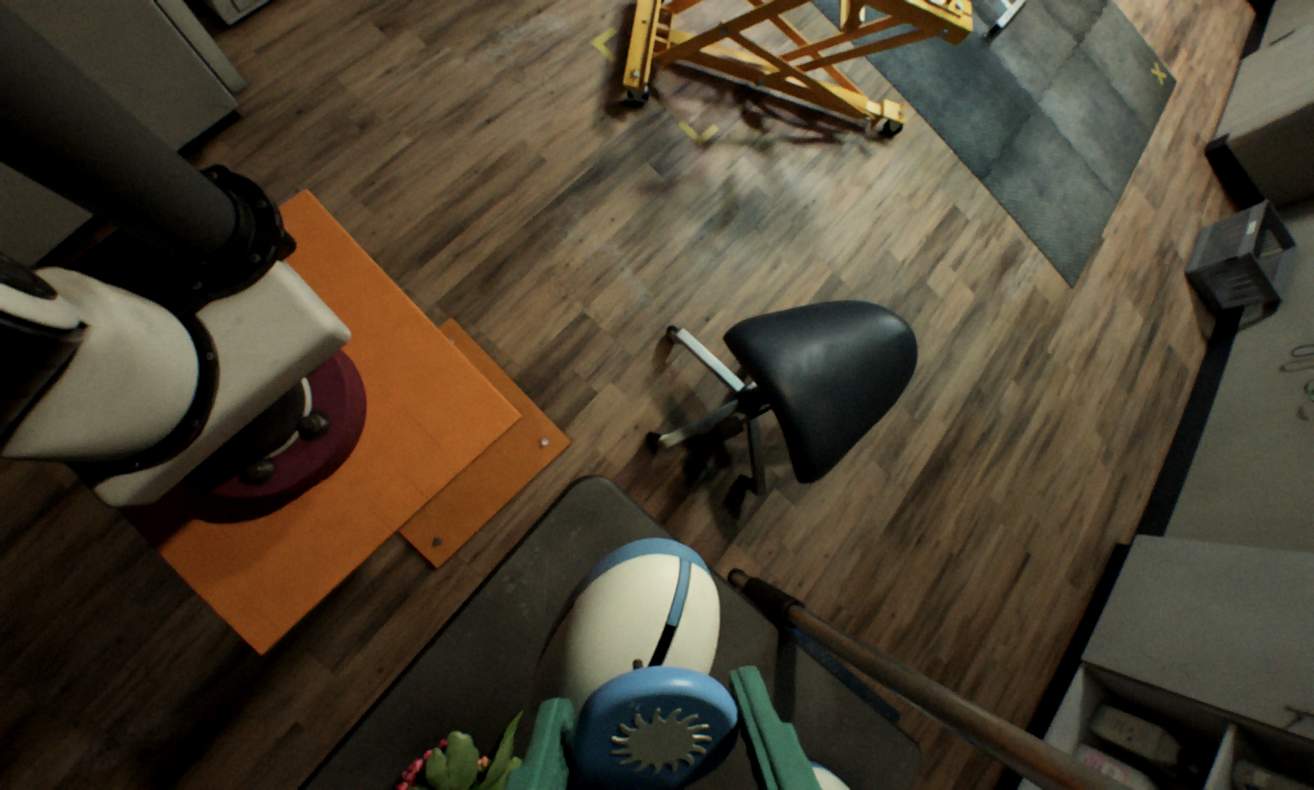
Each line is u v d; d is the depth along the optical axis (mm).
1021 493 1627
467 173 1268
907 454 1519
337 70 1209
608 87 1407
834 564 1406
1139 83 2163
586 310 1307
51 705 884
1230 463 1637
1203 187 2218
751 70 1453
